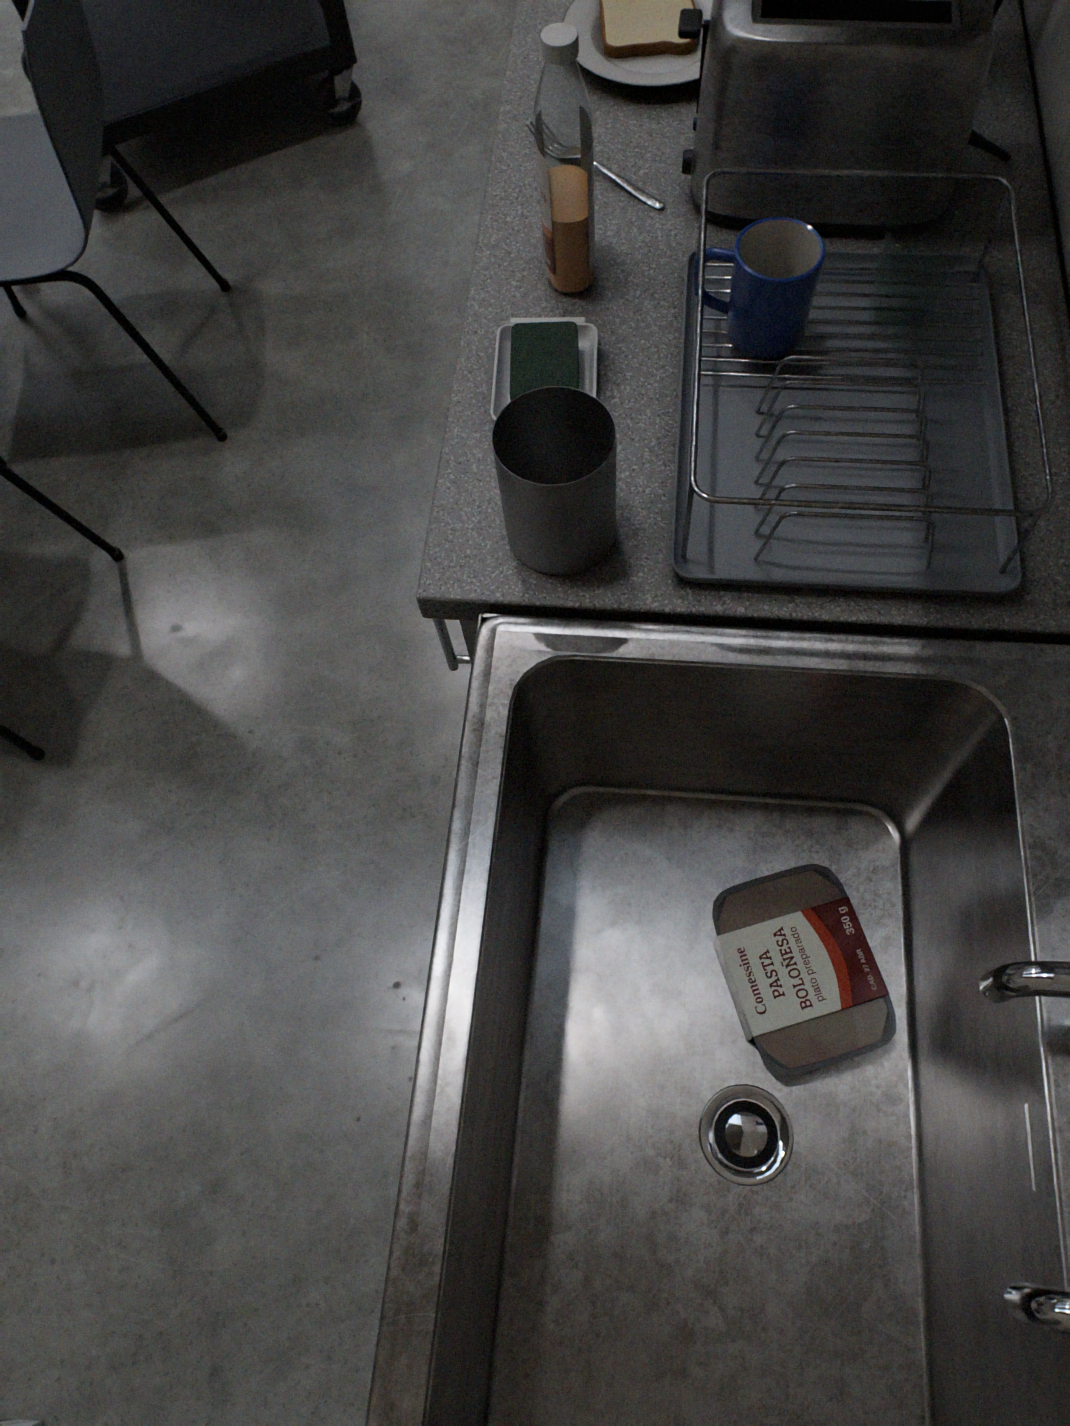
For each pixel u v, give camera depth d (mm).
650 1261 912
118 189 2396
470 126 2492
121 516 2047
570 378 931
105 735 1844
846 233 1041
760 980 966
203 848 1746
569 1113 967
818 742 958
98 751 1832
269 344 2223
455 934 759
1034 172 1066
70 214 1776
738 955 976
